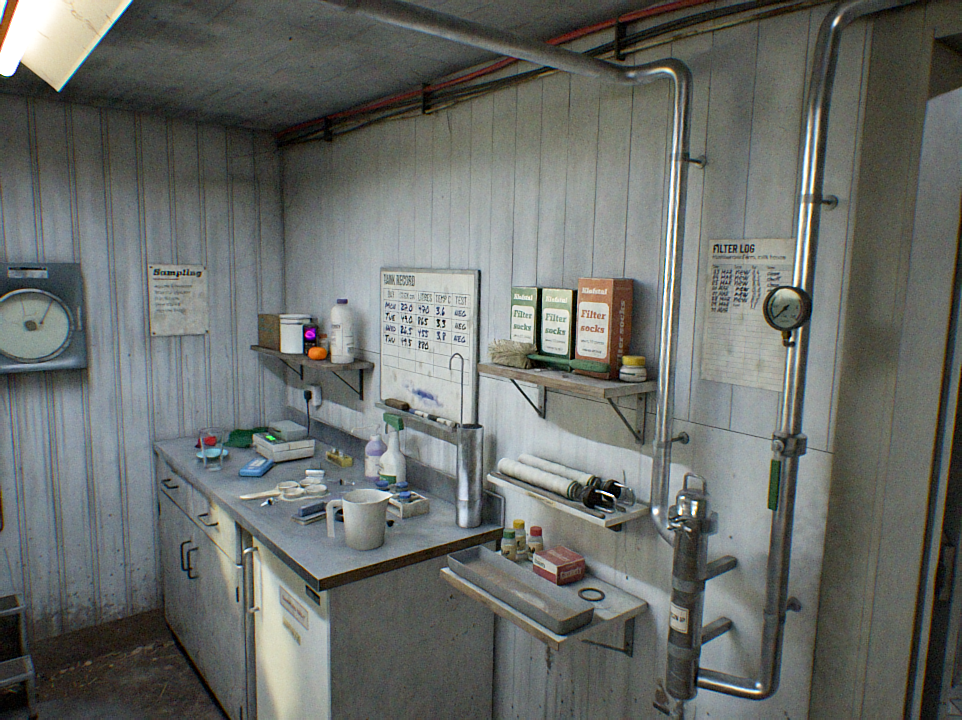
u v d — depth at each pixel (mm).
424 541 1947
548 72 1769
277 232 3190
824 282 1282
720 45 1413
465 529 2042
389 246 2479
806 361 1243
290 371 3255
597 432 1755
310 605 1869
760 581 1428
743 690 1344
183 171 2907
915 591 1376
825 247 1276
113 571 2929
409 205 2359
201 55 1981
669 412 1476
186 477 2574
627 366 1559
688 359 1525
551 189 1822
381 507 1879
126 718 2537
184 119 2885
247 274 3127
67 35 1572
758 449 1411
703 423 1507
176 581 2854
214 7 1606
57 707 2590
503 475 1827
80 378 2764
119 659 2909
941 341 1297
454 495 2244
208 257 3013
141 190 2813
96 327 2777
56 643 2828
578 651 1865
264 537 1973
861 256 1220
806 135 1196
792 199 1318
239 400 3175
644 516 1655
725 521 1483
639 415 1637
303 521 2045
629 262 1636
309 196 2965
